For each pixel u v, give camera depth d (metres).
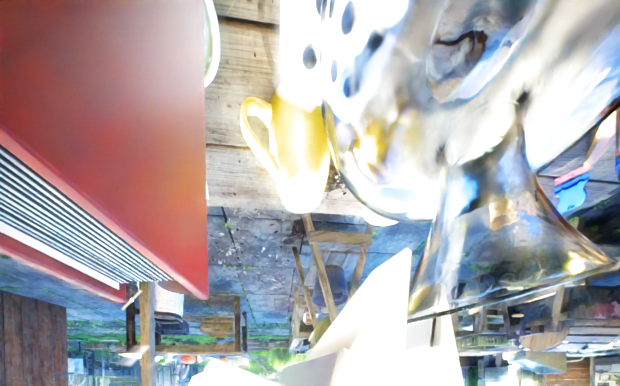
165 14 0.076
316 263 1.292
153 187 0.069
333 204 0.430
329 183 0.381
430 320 0.090
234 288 2.533
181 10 0.086
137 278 0.097
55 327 2.882
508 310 1.968
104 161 0.052
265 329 4.499
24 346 2.606
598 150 0.315
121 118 0.057
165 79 0.075
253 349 6.101
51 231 0.068
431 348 0.088
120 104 0.057
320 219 1.478
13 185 0.052
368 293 0.078
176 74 0.082
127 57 0.059
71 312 3.282
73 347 6.282
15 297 2.539
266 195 0.408
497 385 8.950
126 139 0.059
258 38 0.222
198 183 0.097
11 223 0.063
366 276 2.286
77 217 0.062
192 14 0.094
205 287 0.103
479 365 9.735
